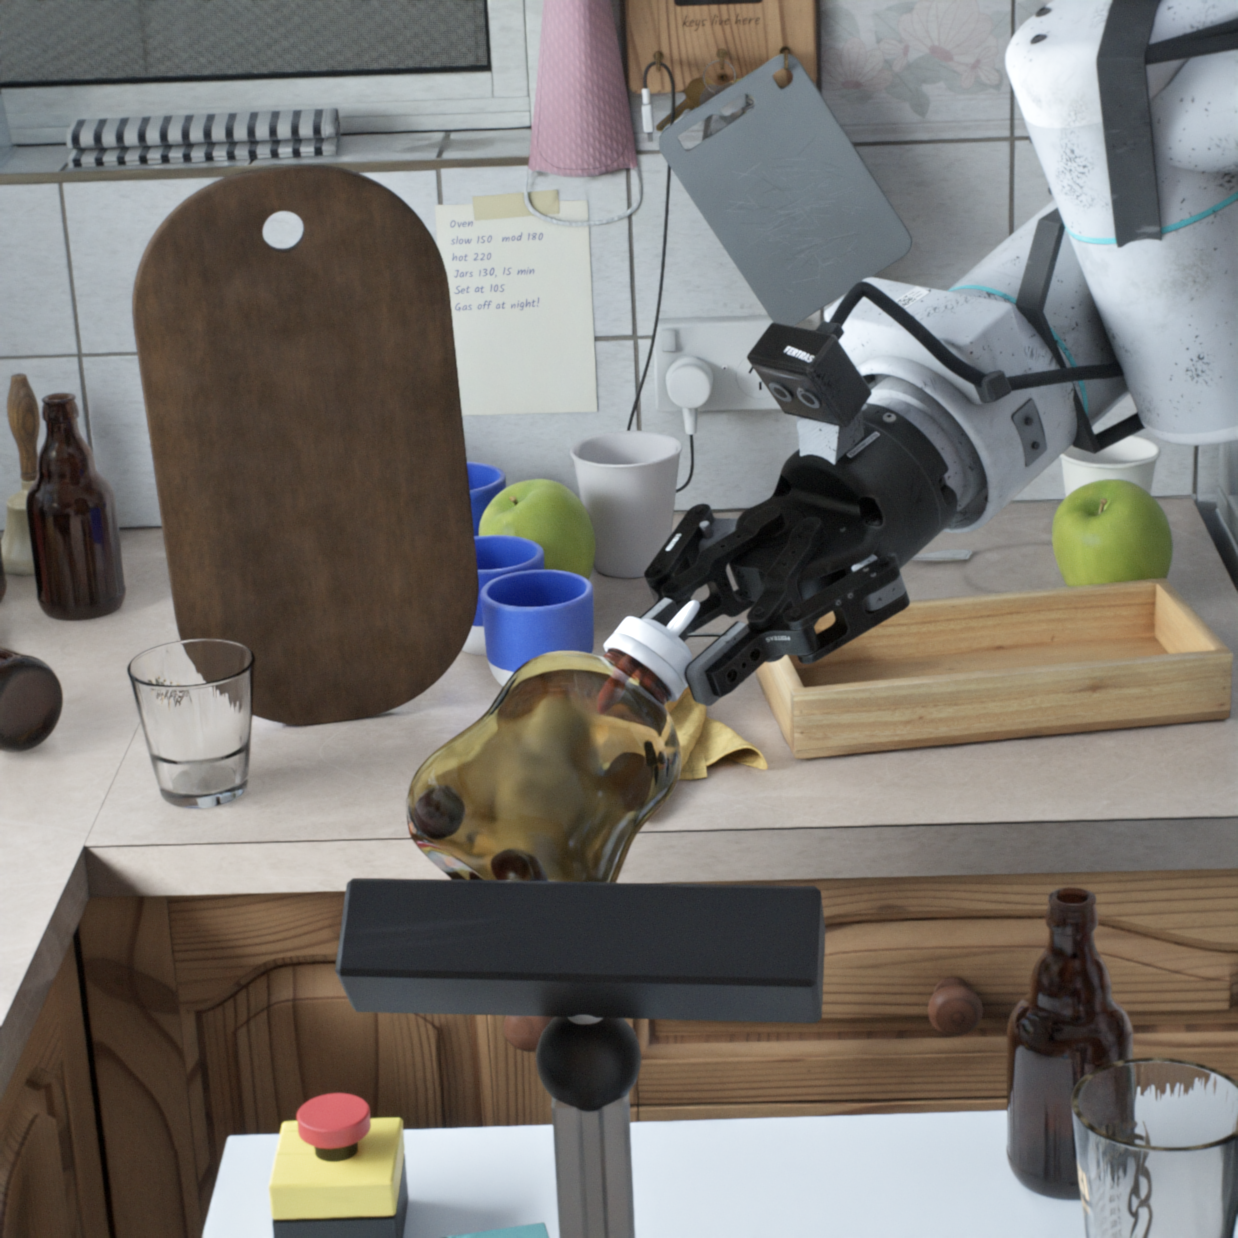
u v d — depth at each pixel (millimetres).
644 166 2362
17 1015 1723
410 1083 1986
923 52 2323
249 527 2012
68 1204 1944
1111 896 1918
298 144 2401
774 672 2029
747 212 2315
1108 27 1285
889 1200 1641
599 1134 771
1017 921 1939
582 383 2429
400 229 1961
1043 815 1887
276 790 1974
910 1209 1632
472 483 2390
